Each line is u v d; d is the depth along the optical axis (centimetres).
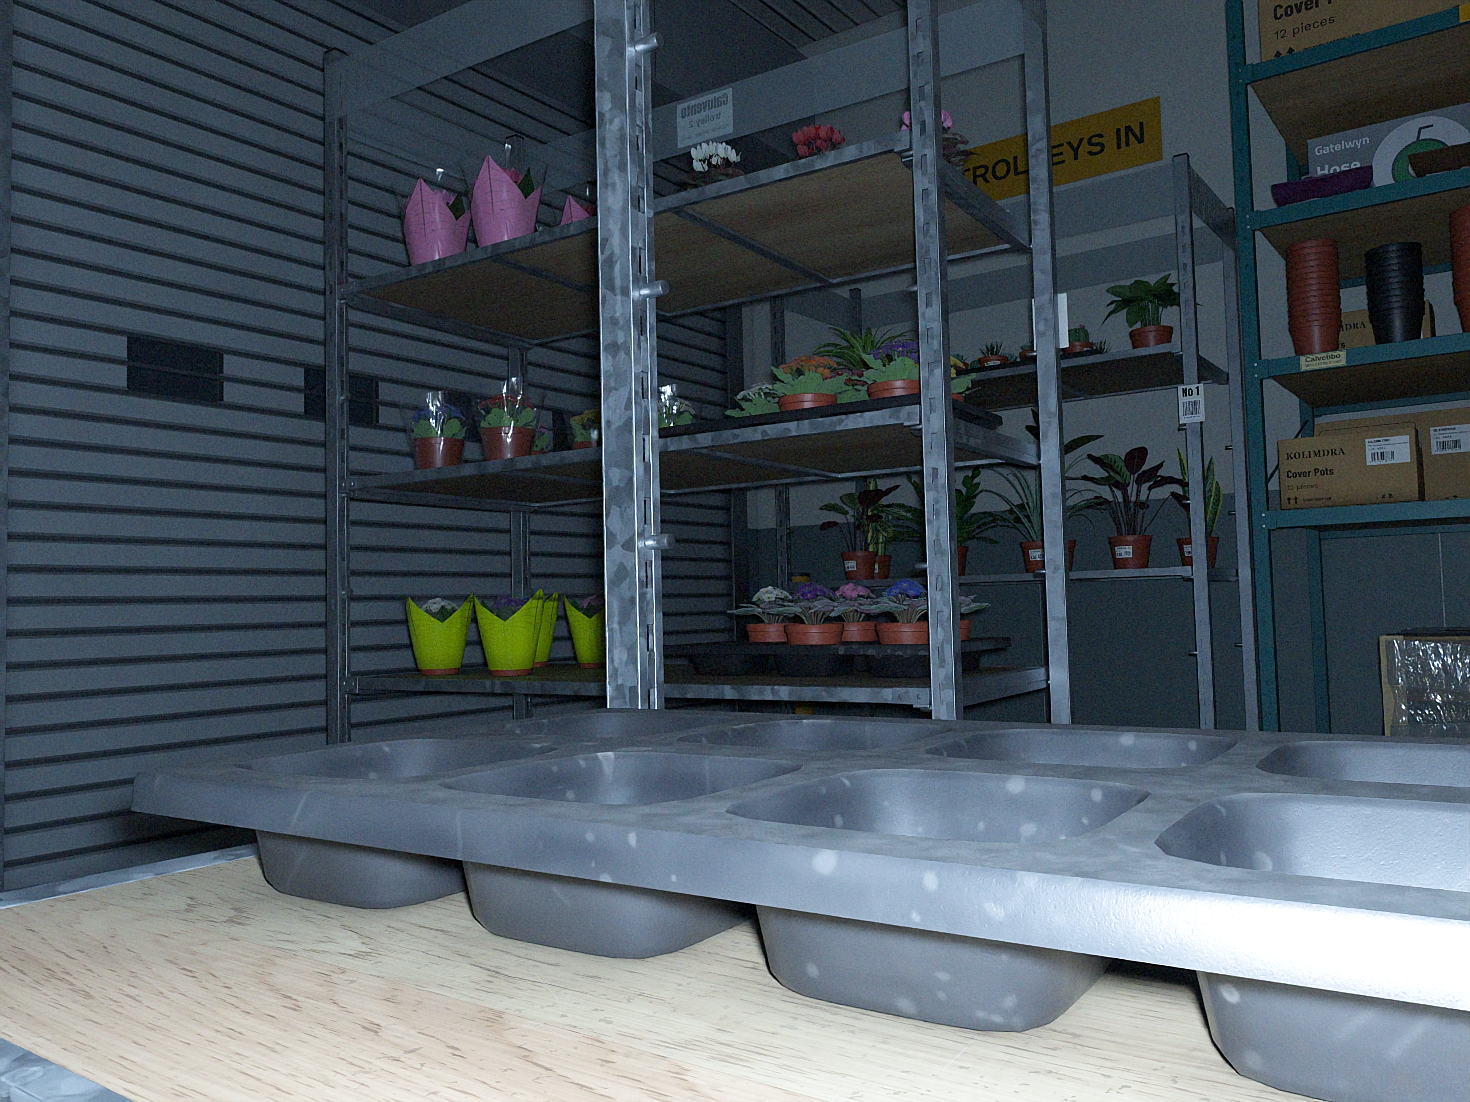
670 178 423.7
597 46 91.2
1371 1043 25.3
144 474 258.3
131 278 258.9
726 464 208.2
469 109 345.1
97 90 255.1
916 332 430.1
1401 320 271.1
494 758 55.5
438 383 328.8
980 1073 28.4
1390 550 335.3
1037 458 203.1
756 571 468.3
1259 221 283.0
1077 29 396.5
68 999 35.8
